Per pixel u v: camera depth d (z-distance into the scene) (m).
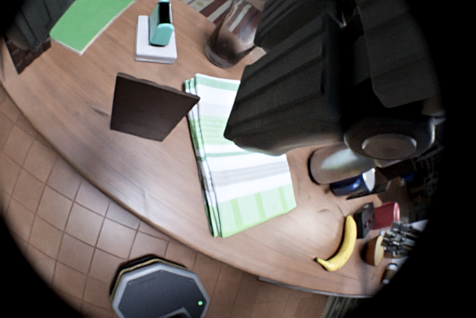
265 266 0.268
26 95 0.184
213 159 0.274
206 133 0.276
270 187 0.303
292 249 0.303
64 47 0.232
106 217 0.963
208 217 0.254
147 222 0.222
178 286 0.776
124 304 0.612
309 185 0.376
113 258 0.882
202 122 0.277
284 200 0.306
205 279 1.075
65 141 0.201
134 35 0.300
